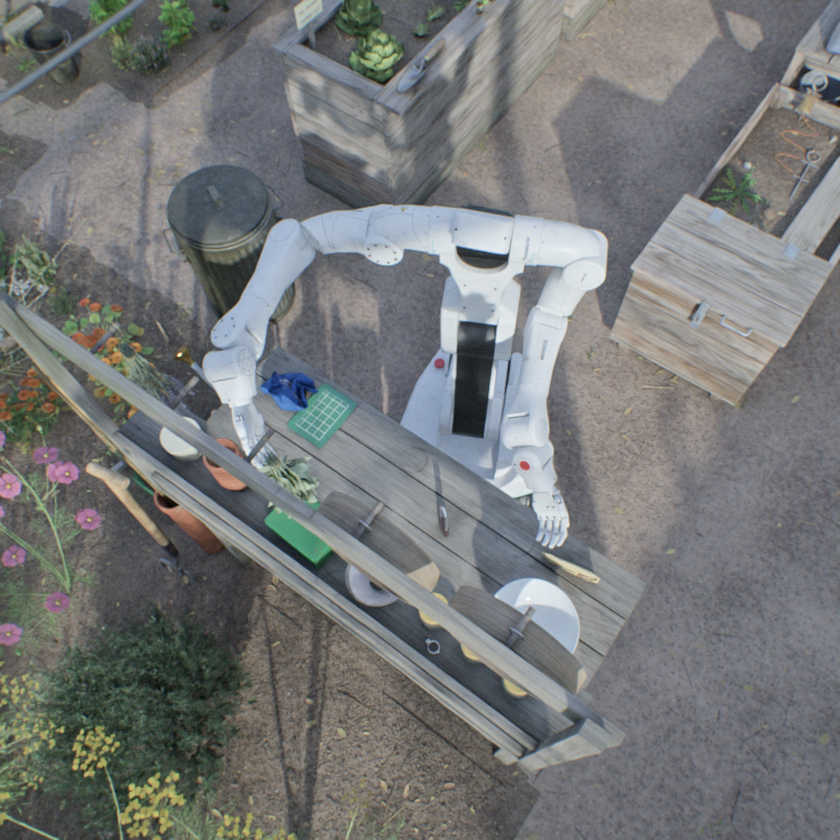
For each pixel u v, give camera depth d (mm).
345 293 3350
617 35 4013
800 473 2937
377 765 2520
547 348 1849
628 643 2678
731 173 3308
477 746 2544
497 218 1549
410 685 2631
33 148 3754
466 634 1111
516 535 2023
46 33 3863
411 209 1646
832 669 2627
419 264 3410
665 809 2455
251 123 3800
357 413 2192
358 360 3201
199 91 3903
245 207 2800
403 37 3053
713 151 3652
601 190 3565
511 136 3724
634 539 2838
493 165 3647
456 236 1572
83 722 2069
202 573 2816
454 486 2088
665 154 3651
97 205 3593
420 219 1635
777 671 2628
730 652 2659
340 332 3263
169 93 3900
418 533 2032
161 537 2534
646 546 2826
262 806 2478
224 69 3968
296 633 2713
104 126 3811
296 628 2720
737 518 2866
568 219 3497
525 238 1612
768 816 2441
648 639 2682
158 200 3598
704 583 2763
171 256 3456
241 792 2497
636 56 3943
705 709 2580
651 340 3028
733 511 2878
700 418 3048
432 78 2879
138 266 3435
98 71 3976
